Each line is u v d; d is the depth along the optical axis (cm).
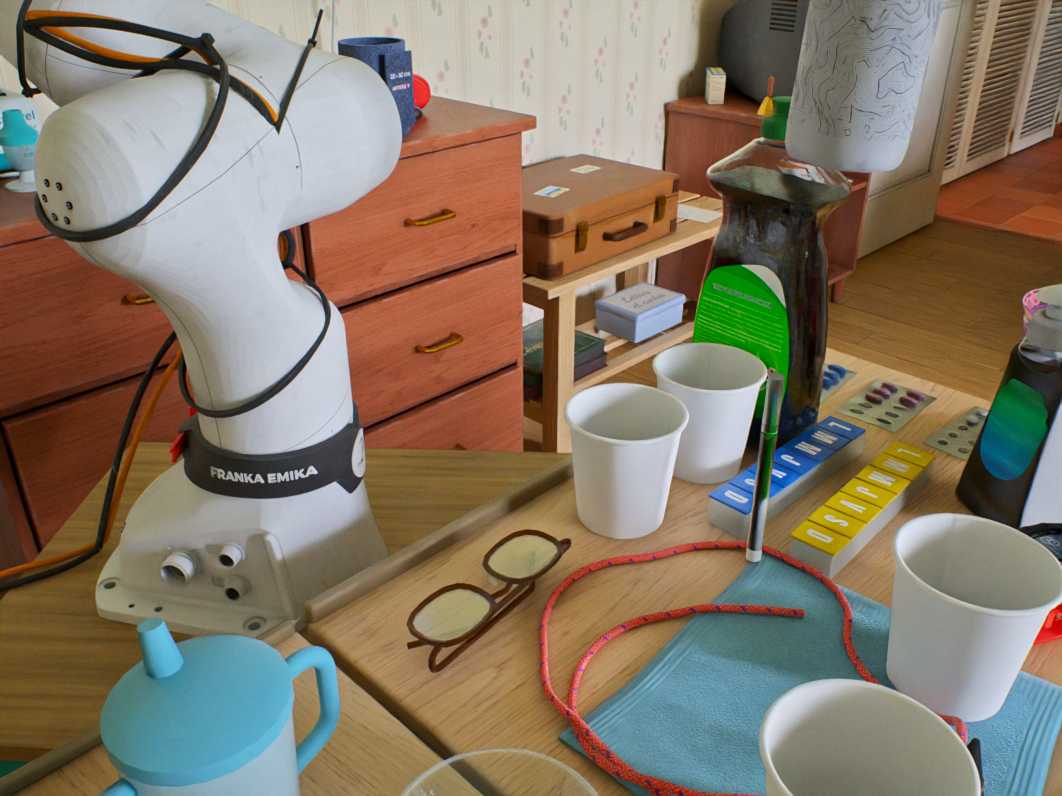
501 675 54.3
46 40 56.7
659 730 50.3
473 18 205.3
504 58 215.4
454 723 51.1
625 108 251.5
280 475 65.0
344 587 59.4
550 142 235.3
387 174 67.4
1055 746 49.7
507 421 189.6
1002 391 65.5
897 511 68.8
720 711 51.6
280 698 39.0
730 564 63.4
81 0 57.6
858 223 292.3
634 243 213.6
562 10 223.3
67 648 67.7
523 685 53.6
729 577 62.1
